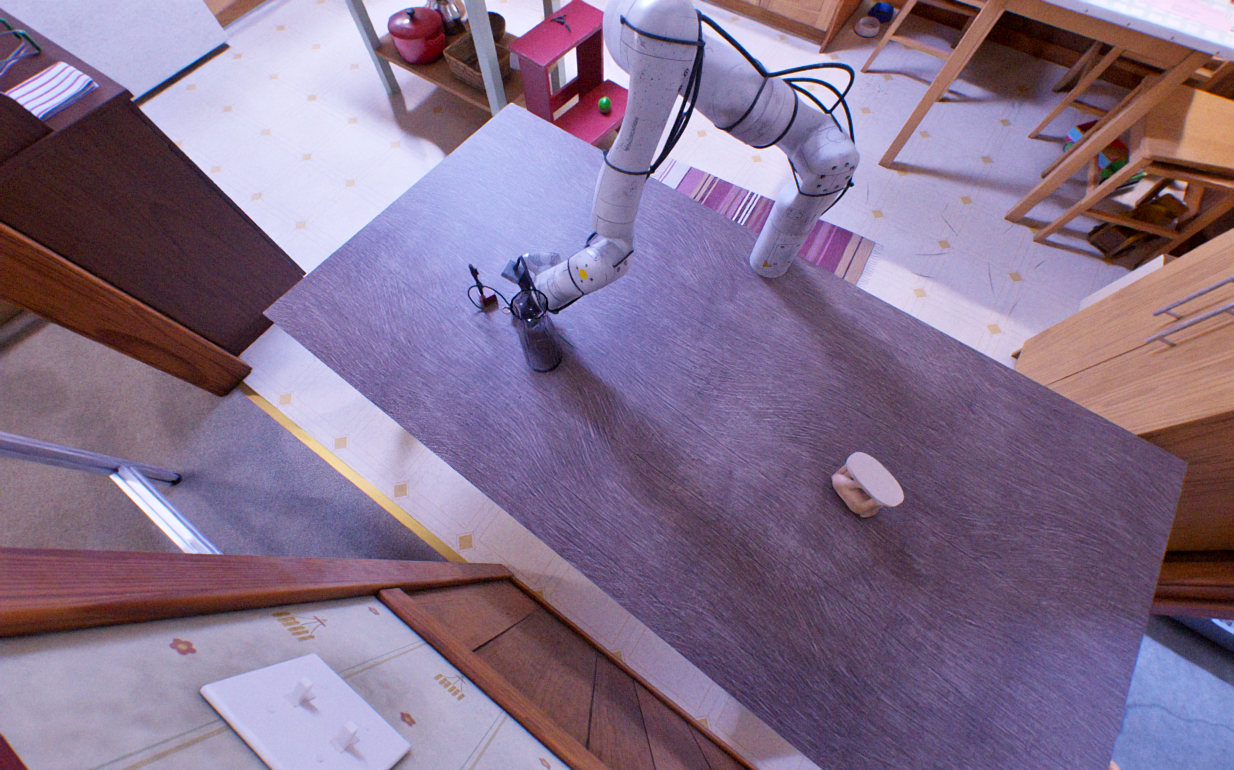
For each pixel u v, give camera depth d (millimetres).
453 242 1081
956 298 1837
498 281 1037
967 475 860
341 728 319
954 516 831
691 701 1324
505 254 1066
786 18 2444
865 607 776
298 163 2157
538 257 857
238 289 1630
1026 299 1832
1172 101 1616
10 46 1192
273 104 2315
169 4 2198
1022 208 1915
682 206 1116
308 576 471
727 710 1315
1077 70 2187
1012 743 702
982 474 860
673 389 932
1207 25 1303
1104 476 856
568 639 1180
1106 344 1279
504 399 927
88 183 1164
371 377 949
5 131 1011
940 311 1815
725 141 2185
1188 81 2173
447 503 1547
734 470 867
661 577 797
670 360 957
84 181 1156
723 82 605
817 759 697
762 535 822
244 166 2153
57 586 254
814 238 1950
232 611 365
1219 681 1331
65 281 1154
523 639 883
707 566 803
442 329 991
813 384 933
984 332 1777
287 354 1770
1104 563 799
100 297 1231
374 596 585
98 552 299
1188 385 983
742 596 784
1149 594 779
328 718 320
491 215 1111
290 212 2042
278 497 1559
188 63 2367
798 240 918
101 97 1113
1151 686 1327
